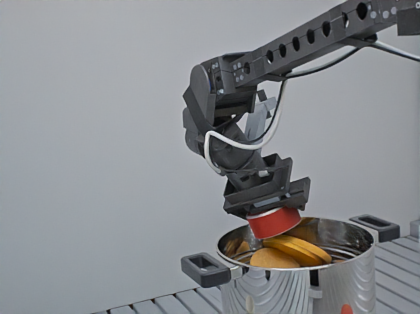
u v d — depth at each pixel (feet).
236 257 3.409
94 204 3.888
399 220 4.917
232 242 3.372
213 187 4.208
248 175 2.801
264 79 2.424
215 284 2.798
